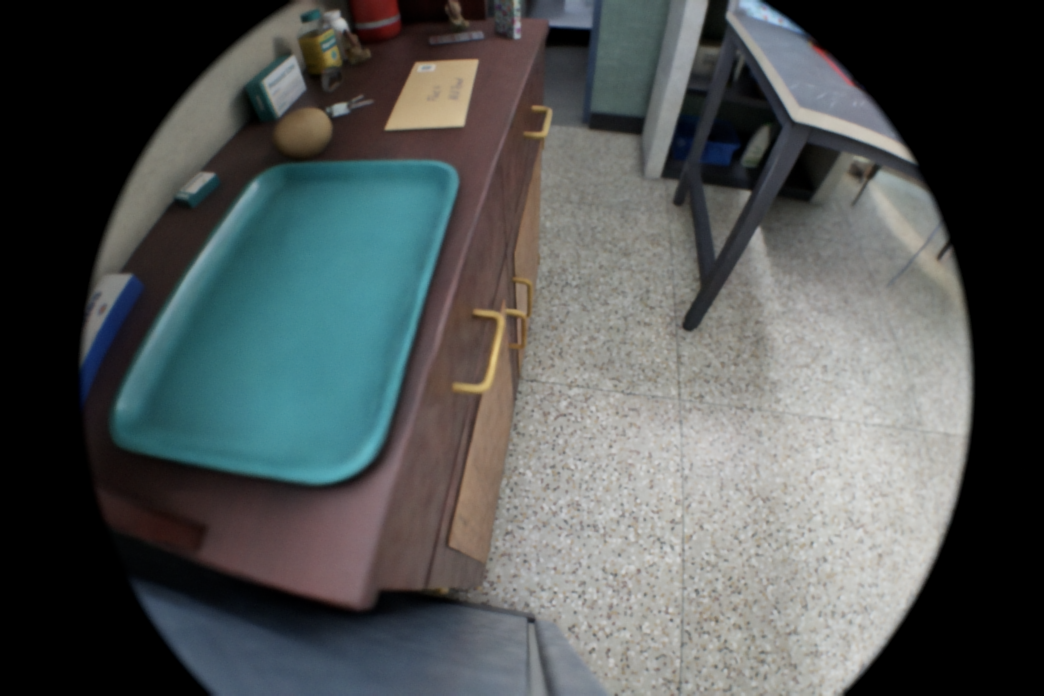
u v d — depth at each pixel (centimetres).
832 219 167.6
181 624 17.8
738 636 90.0
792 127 70.8
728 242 102.3
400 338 30.3
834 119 65.8
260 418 28.0
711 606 93.8
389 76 56.6
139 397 28.2
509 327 78.6
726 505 106.3
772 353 130.8
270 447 26.9
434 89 52.9
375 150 45.5
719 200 171.2
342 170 40.9
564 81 229.9
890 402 121.2
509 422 99.6
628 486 109.3
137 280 34.3
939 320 139.7
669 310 139.7
